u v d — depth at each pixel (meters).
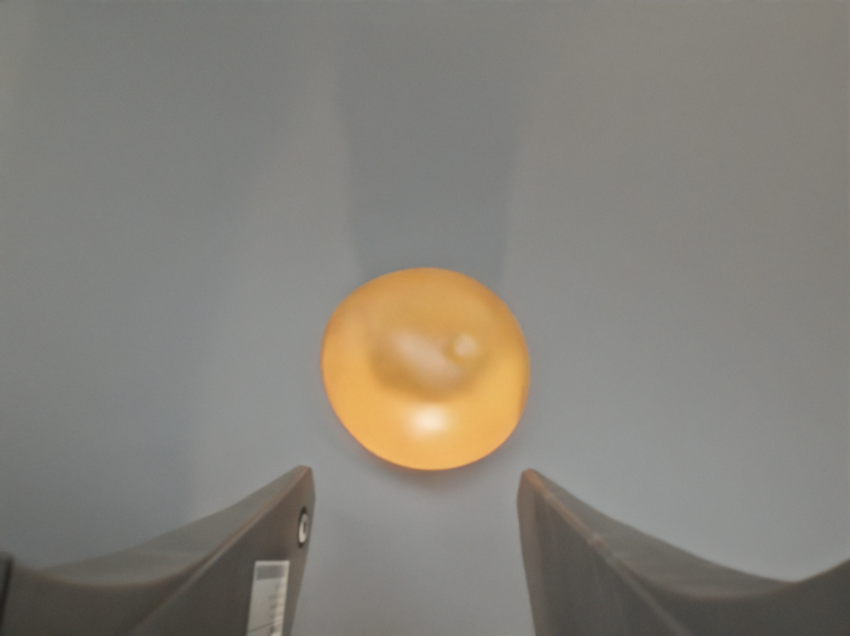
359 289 0.151
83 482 0.181
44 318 0.199
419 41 0.225
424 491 0.176
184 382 0.189
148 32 0.235
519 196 0.203
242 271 0.200
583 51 0.220
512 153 0.208
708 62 0.216
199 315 0.196
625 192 0.201
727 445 0.175
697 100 0.211
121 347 0.194
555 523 0.106
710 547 0.166
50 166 0.218
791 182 0.199
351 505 0.176
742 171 0.201
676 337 0.185
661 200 0.200
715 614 0.054
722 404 0.178
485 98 0.215
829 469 0.170
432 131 0.212
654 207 0.199
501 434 0.147
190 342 0.193
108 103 0.225
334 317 0.150
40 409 0.189
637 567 0.075
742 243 0.193
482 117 0.213
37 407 0.190
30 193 0.215
